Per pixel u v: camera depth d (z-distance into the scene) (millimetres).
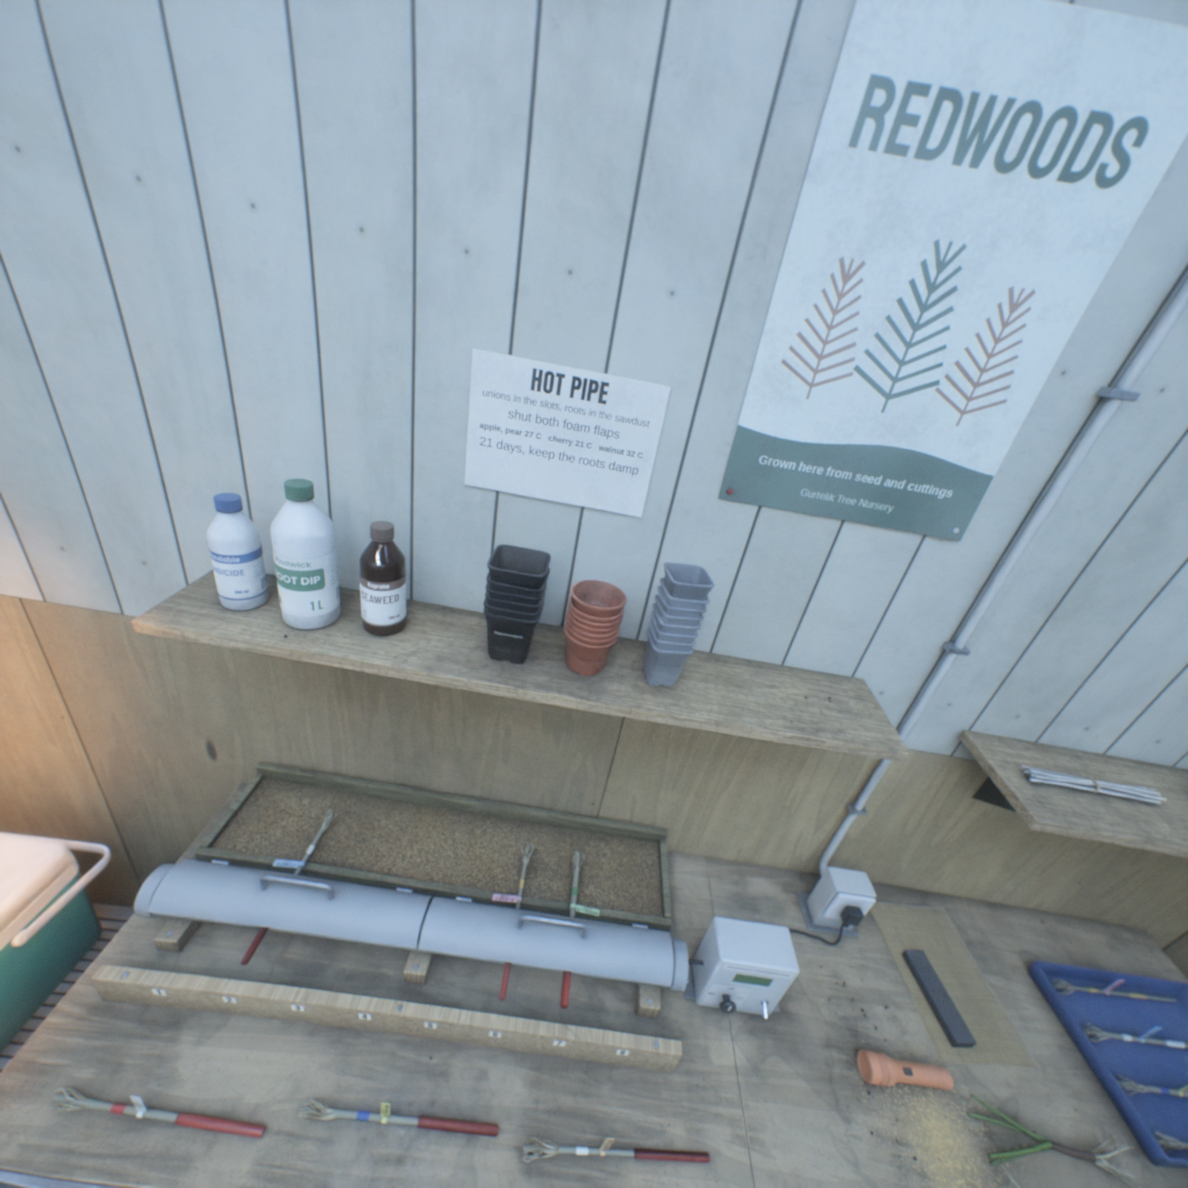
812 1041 990
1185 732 1044
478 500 885
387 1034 889
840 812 1204
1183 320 715
